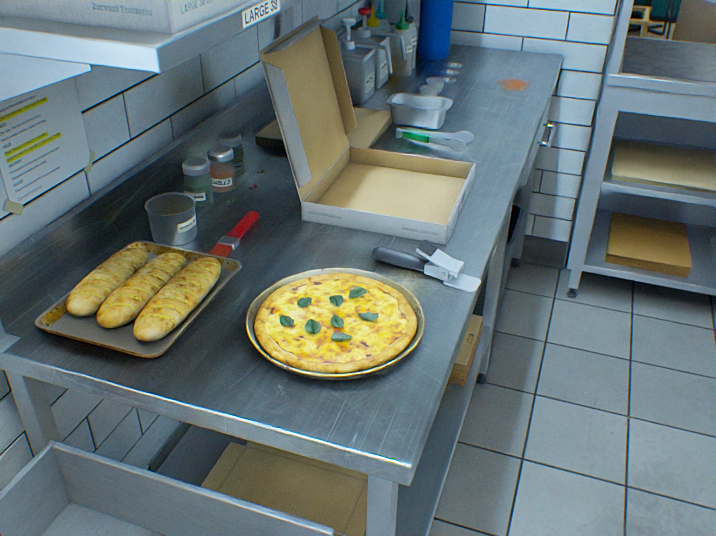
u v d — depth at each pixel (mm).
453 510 1950
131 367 1085
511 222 2547
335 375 1047
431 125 1922
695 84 2247
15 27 782
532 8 2531
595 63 2552
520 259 3060
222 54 1741
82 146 1313
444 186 1629
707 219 2984
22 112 1161
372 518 1049
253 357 1109
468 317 1228
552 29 2542
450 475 2054
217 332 1161
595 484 2033
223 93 1782
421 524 1616
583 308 2767
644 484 2035
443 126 1954
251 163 1730
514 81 2297
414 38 2342
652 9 6701
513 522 1920
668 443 2170
